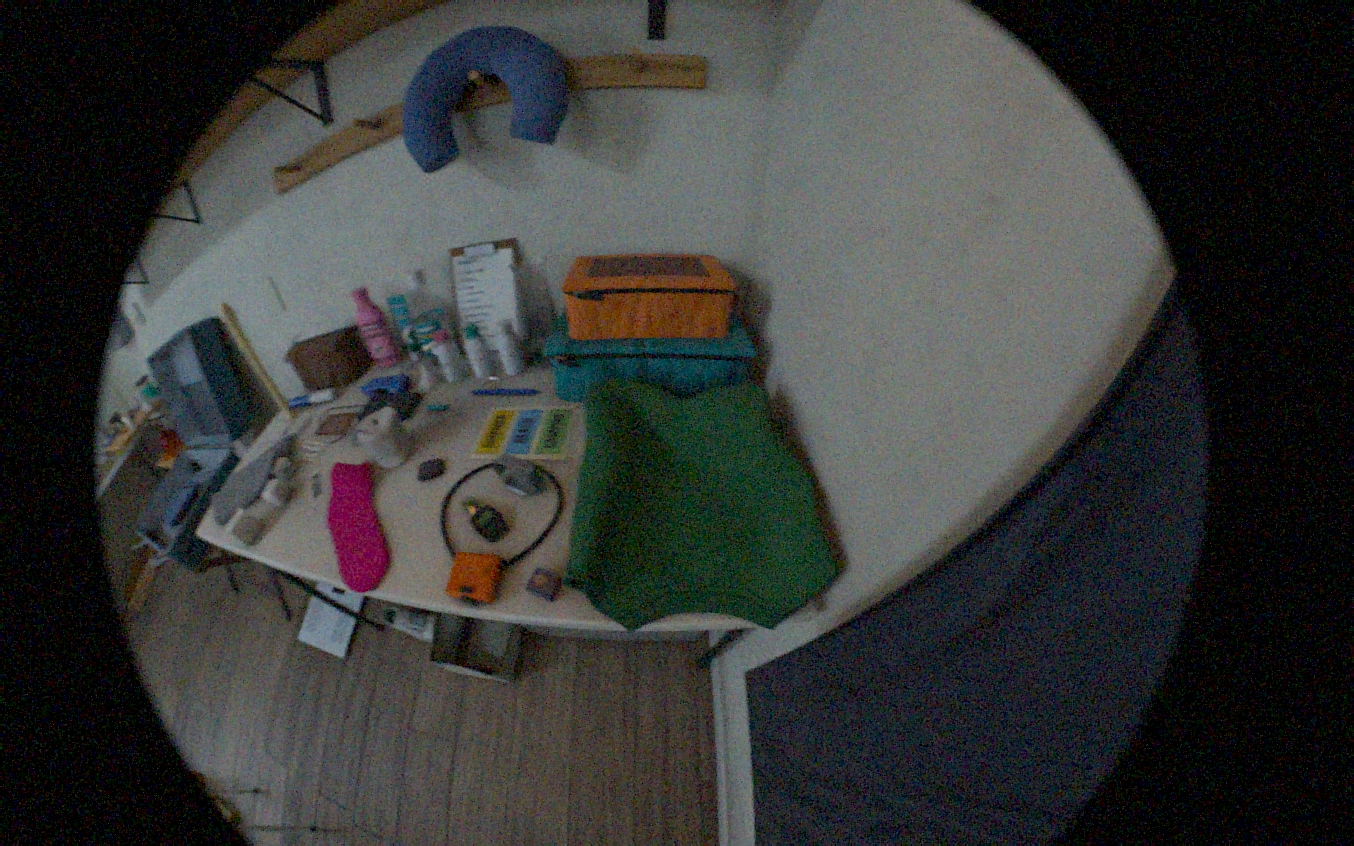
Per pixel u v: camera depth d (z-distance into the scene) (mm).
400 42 209
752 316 622
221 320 515
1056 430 95
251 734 468
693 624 321
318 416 546
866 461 279
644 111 389
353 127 299
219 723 420
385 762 598
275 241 423
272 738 500
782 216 421
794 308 425
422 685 795
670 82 338
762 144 423
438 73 240
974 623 58
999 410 133
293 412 541
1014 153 73
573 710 805
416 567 346
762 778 178
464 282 592
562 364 480
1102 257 51
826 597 337
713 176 477
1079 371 78
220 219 305
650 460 438
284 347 654
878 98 155
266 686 621
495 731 738
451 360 564
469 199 483
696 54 305
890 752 74
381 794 522
